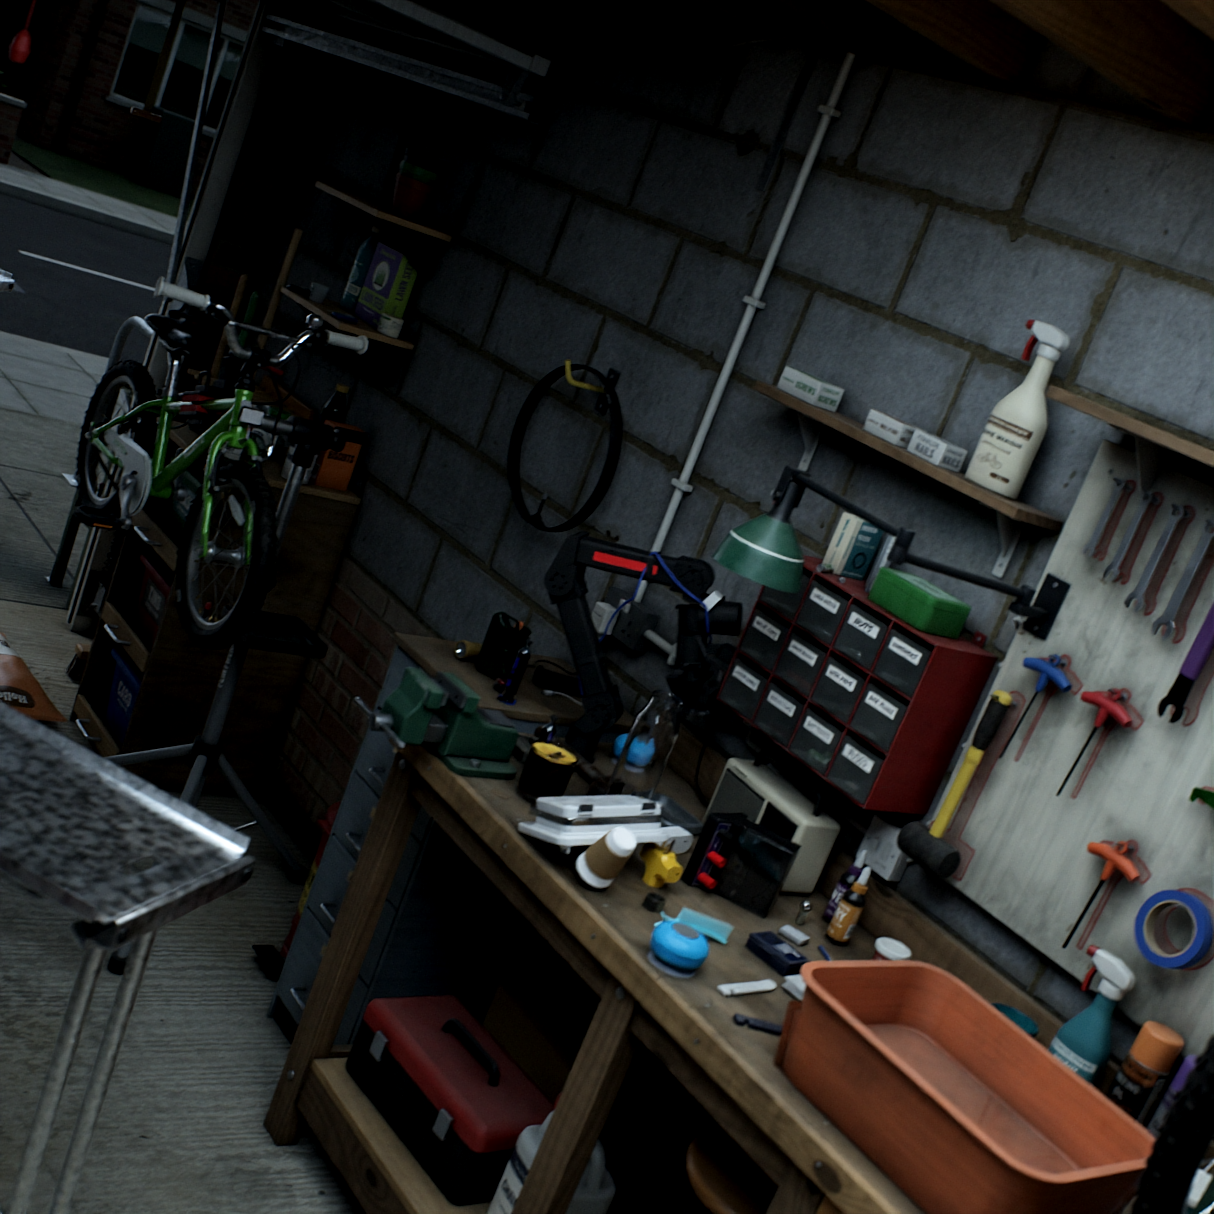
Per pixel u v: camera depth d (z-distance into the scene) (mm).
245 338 4532
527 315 3829
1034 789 2519
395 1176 2753
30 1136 2013
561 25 3893
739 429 3211
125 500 3493
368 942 2960
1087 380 2595
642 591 3343
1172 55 2412
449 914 3193
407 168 4062
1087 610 2490
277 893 4011
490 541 3817
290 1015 3409
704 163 3407
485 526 3841
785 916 2680
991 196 2798
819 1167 1991
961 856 2608
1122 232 2580
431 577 3990
